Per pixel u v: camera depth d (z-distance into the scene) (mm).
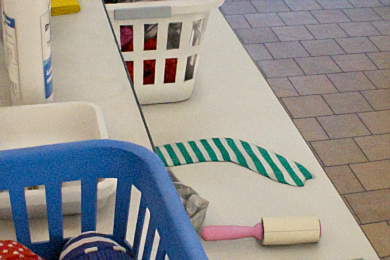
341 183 3340
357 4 5033
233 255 1513
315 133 3678
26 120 988
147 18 1805
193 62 2036
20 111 983
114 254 717
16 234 769
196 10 1823
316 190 1699
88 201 780
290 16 4825
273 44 4478
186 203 1557
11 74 1025
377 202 3228
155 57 1909
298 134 1891
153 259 810
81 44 1234
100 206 870
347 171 3417
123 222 783
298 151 1828
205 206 1570
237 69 2169
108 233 844
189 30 1881
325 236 1566
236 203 1654
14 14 975
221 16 2473
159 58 1913
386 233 3054
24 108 983
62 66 1170
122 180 773
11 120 984
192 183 1712
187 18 1858
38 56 1007
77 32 1272
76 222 858
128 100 1088
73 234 840
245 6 4937
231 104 2005
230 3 4972
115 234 791
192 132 1888
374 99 3969
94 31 1276
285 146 1845
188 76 2073
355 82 4118
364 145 3599
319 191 1696
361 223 3108
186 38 1893
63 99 1086
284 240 1519
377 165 3461
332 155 3522
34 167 755
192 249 634
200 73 2143
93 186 777
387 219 3131
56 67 1167
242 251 1523
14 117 984
